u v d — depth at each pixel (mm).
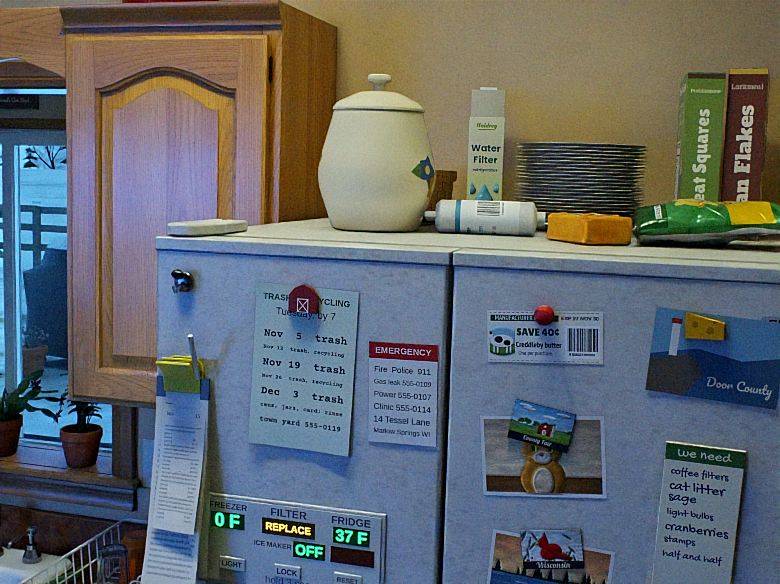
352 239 1383
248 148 1791
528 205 1559
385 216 1540
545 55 1952
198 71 1801
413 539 1284
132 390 1906
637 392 1188
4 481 2386
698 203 1424
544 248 1321
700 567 1183
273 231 1507
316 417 1300
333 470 1304
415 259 1243
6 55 1931
